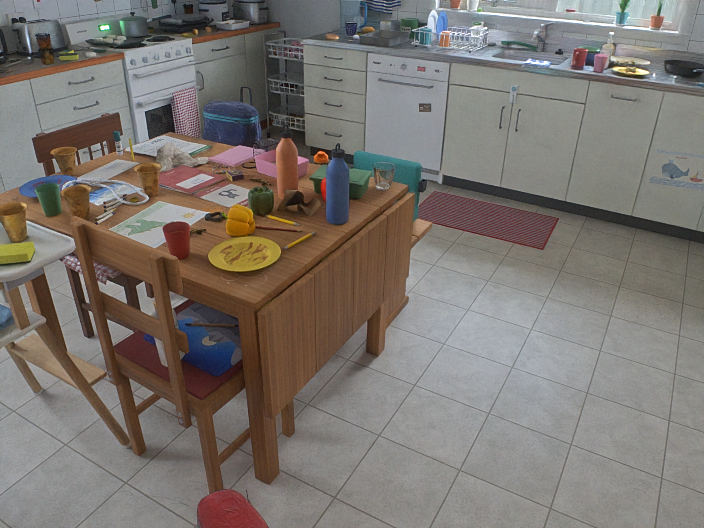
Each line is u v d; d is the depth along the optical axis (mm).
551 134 3472
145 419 2078
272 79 4625
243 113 2537
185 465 1902
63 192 1764
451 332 2571
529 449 1987
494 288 2896
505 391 2242
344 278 1764
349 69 3982
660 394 2233
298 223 1809
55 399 2152
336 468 1906
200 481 1847
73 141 2194
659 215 3353
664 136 3159
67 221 1796
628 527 1717
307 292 1580
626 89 3155
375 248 1912
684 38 3390
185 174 2130
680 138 3122
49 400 2147
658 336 2564
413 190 2416
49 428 2025
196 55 4085
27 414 2080
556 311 2726
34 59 3327
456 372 2337
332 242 1703
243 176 2113
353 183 1937
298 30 4718
